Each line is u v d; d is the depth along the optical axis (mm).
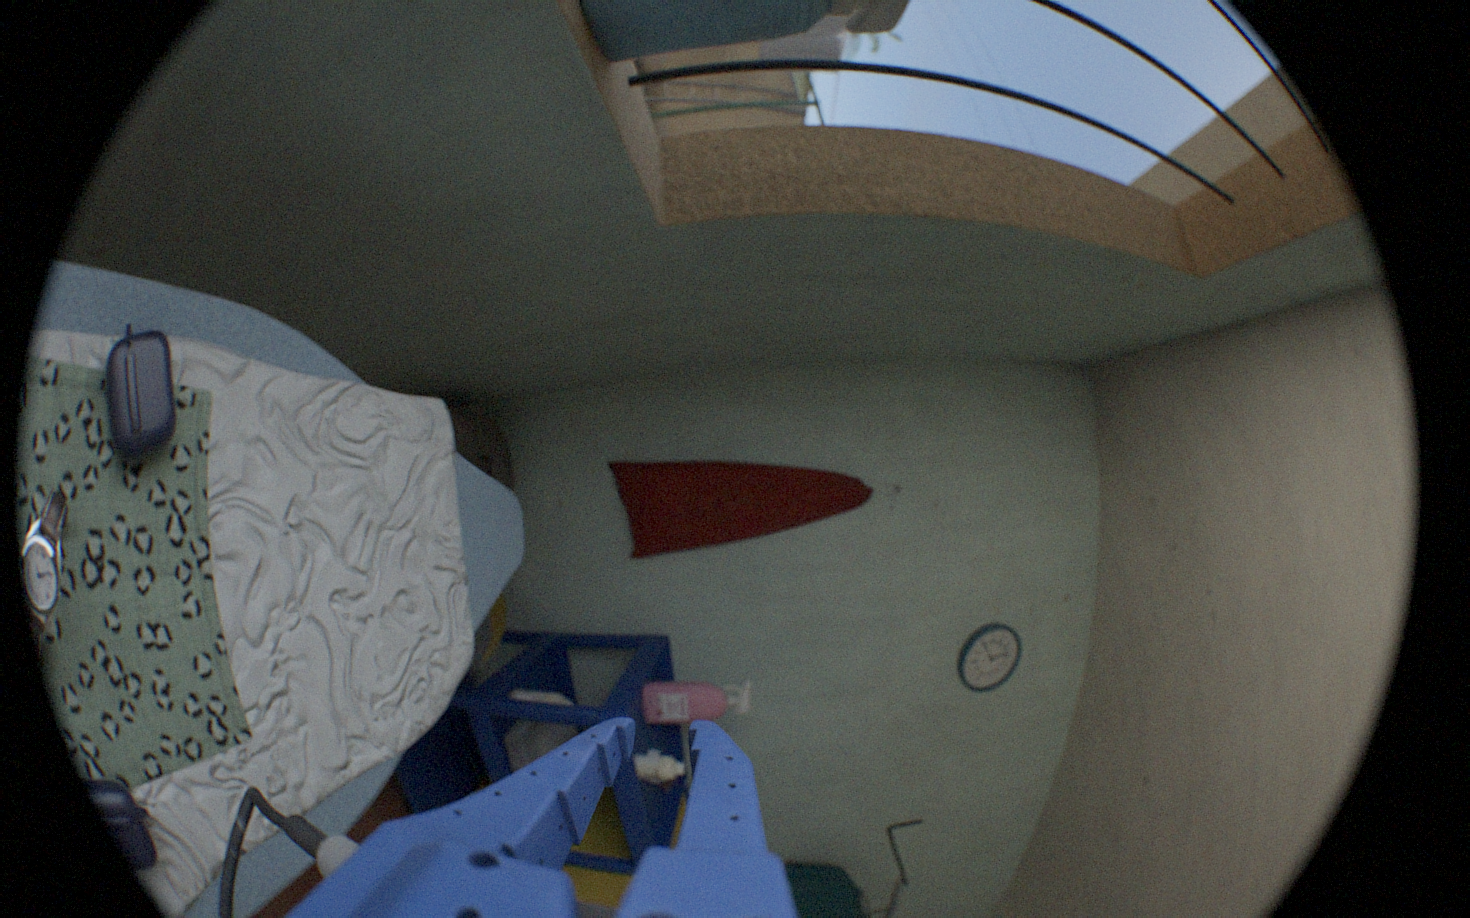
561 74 192
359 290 408
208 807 62
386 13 83
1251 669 389
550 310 638
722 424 1238
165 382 82
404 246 353
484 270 461
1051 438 1147
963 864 1224
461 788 1059
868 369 1195
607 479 1274
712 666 1271
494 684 870
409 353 694
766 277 598
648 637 1183
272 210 193
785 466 1192
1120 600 1002
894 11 166
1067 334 814
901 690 1224
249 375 157
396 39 108
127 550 62
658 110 4319
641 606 1282
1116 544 1043
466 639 382
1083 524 1144
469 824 51
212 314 118
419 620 320
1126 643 942
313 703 183
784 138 418
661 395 1249
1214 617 570
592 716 767
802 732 1257
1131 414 939
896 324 835
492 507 466
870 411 1200
